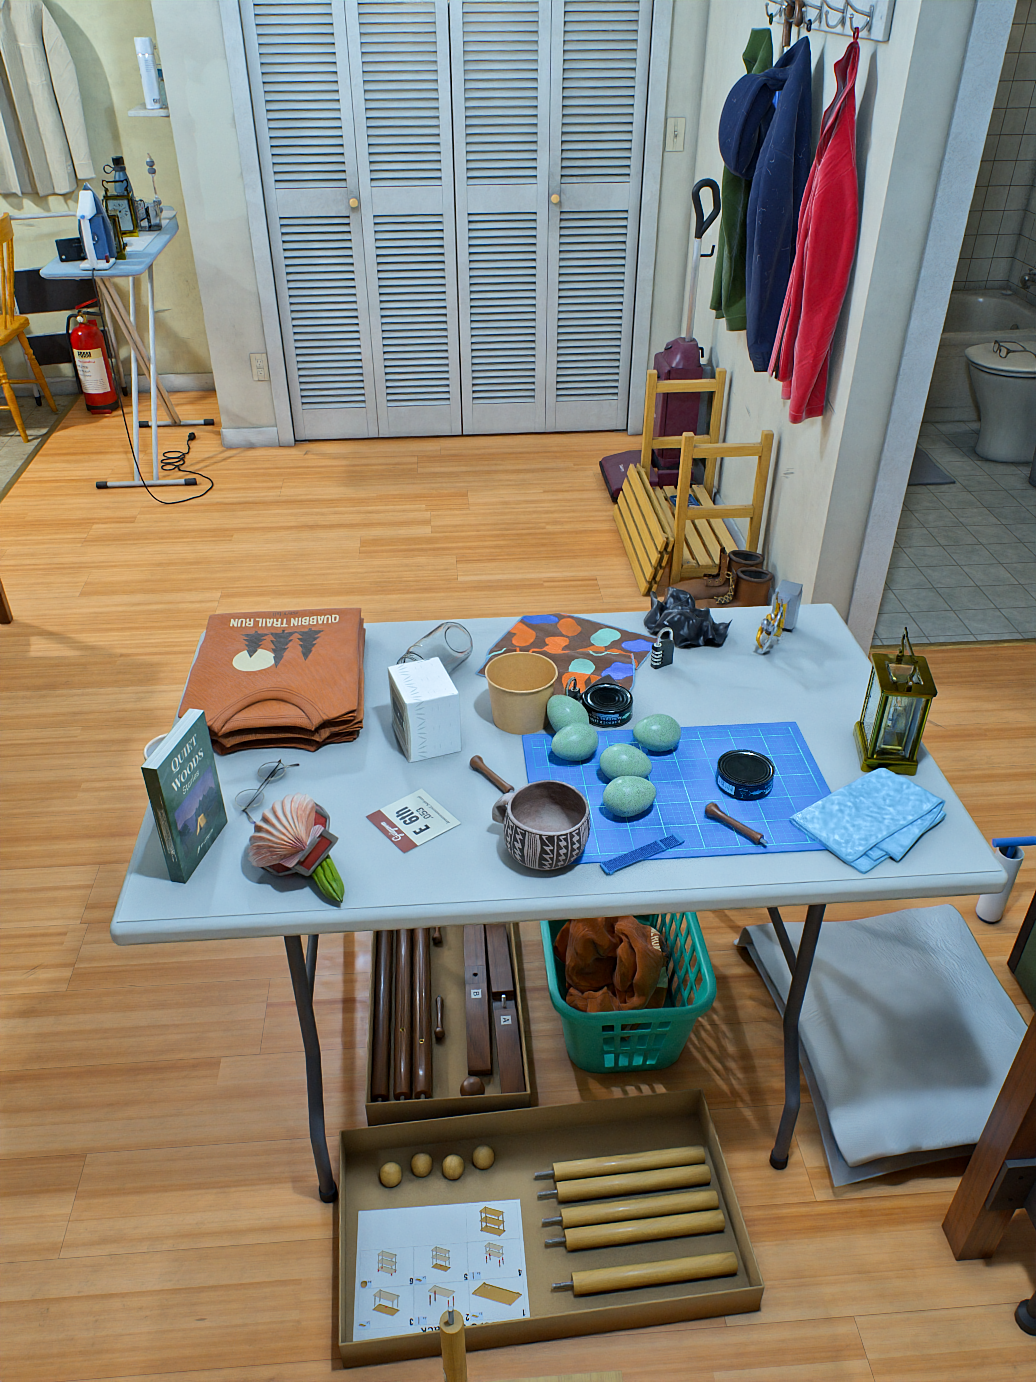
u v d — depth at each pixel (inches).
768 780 61.22
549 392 183.67
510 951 90.34
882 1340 65.01
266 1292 67.53
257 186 160.38
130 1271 68.65
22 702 121.22
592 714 67.67
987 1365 63.83
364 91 156.17
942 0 88.20
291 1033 83.76
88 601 140.18
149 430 190.79
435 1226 70.80
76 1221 71.39
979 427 189.93
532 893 55.91
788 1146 72.81
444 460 178.75
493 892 55.98
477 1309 66.44
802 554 123.52
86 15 172.18
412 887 56.31
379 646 76.00
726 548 142.15
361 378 180.00
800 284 108.88
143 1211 71.93
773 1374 63.48
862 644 124.59
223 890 56.20
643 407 184.94
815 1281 67.91
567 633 77.21
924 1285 67.68
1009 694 121.54
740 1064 81.22
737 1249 69.46
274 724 65.04
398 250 168.85
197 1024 84.52
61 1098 79.09
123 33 173.95
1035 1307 64.32
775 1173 73.94
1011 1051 75.25
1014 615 136.01
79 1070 81.08
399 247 168.92
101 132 181.87
